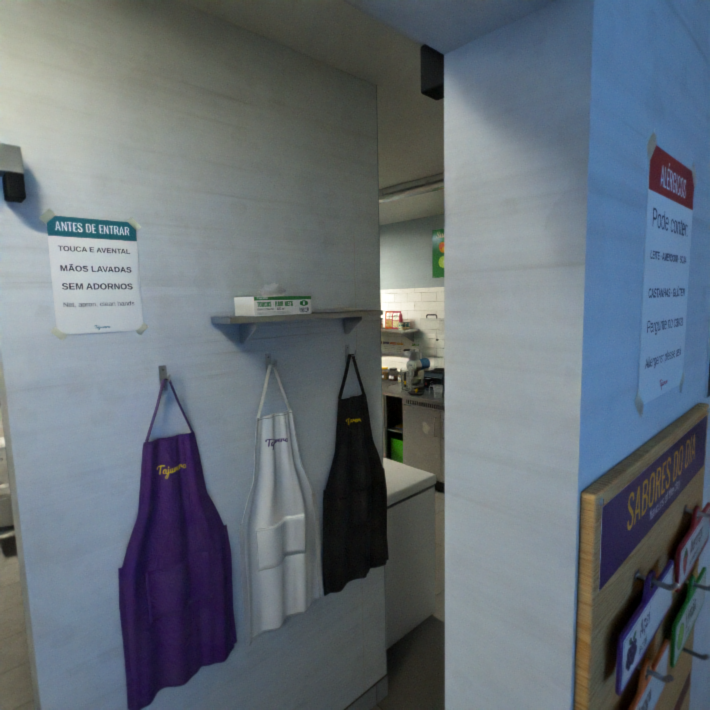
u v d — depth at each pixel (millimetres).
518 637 490
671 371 628
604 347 453
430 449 4358
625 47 437
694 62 611
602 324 445
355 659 2002
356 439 1882
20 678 2305
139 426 1316
